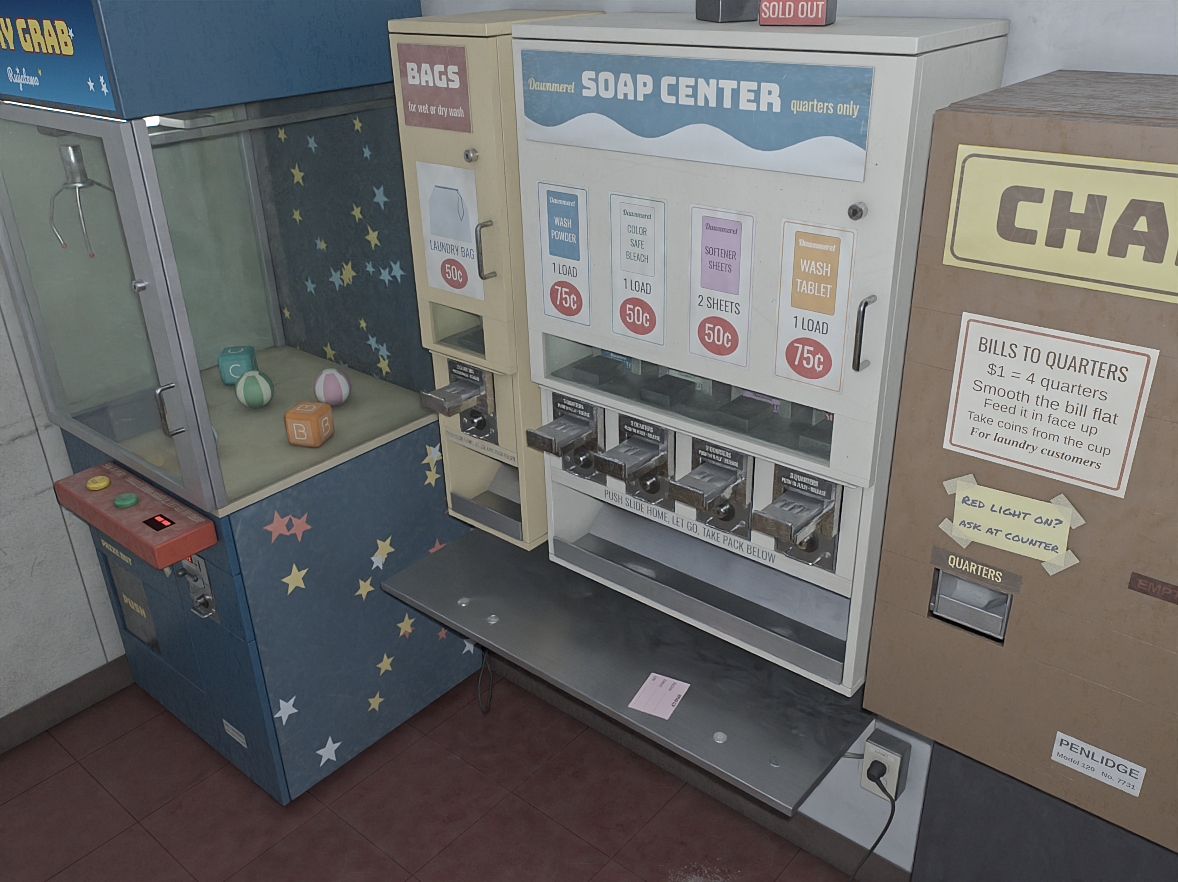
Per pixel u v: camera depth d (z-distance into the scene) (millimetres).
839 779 2045
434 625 2527
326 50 1855
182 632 2323
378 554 2310
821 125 1252
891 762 1871
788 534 1410
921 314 1152
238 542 2004
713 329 1478
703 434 1565
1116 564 1107
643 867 2157
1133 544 1087
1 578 2402
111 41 1565
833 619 1710
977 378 1135
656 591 1792
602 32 1417
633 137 1446
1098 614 1141
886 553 1301
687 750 1636
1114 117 980
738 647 1871
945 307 1130
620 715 1718
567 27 1454
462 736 2532
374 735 2467
